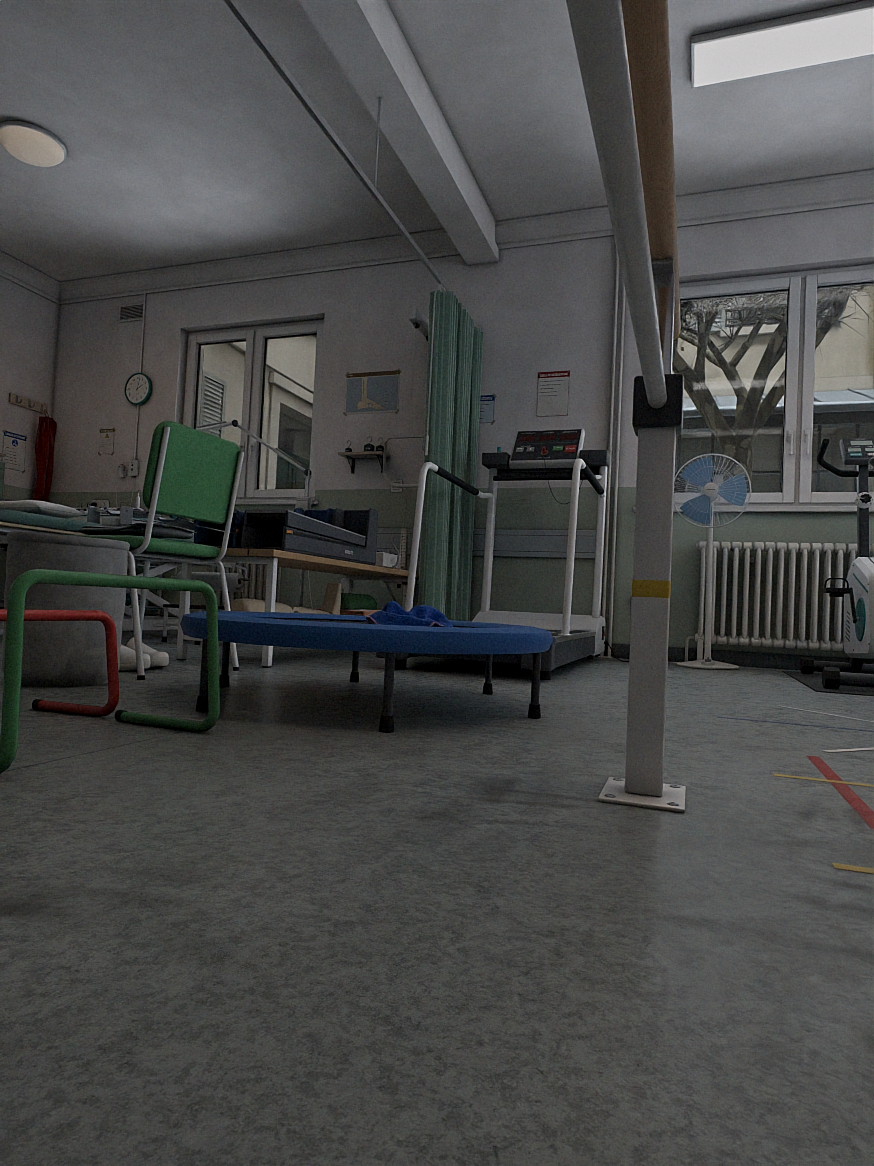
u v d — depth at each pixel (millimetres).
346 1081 415
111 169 4455
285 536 2898
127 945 561
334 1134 373
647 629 1091
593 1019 490
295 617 2268
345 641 1523
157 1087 402
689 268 4517
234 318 5655
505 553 4808
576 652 3375
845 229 4231
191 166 4384
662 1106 407
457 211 4335
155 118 3955
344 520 3788
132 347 5984
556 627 4098
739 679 3355
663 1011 504
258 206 4796
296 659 3275
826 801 1124
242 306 5635
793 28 3107
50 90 3773
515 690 2453
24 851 749
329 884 701
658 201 937
